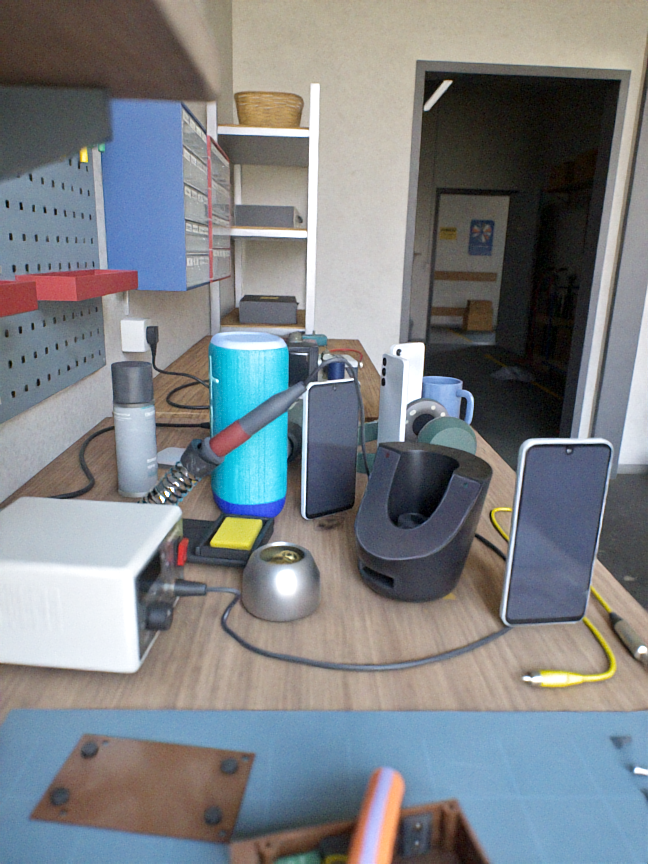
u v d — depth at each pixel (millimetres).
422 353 1084
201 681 468
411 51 3095
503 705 453
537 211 7705
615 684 479
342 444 756
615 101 3205
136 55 222
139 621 459
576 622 560
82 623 453
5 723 417
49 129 270
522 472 503
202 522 713
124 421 782
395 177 3256
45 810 352
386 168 3242
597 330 3510
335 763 394
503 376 6511
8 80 261
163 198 1182
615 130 3216
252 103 2414
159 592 502
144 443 796
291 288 3397
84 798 360
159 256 1210
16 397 796
